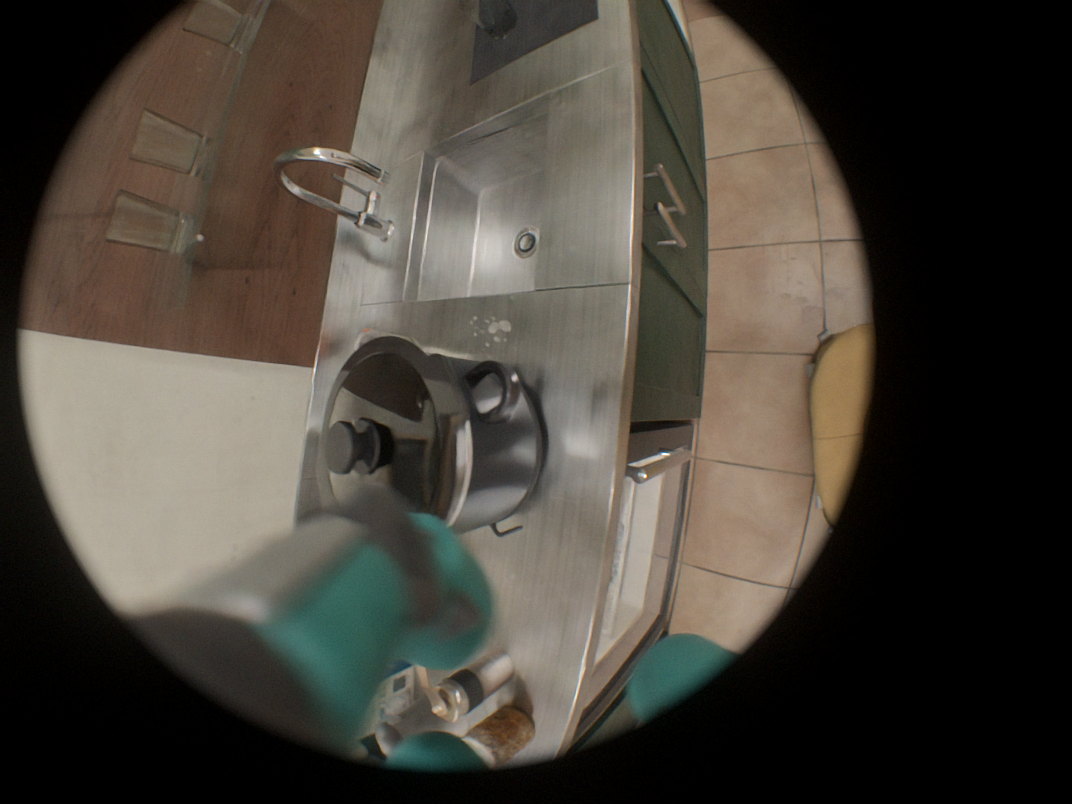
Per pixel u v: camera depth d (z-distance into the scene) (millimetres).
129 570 563
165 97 574
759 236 1049
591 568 430
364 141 877
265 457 755
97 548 527
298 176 767
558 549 464
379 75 899
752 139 1079
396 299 787
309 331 796
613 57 507
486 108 682
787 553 866
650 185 620
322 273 814
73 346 519
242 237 692
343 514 52
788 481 909
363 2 853
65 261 489
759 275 1039
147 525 594
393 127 908
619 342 453
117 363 568
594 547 433
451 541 74
